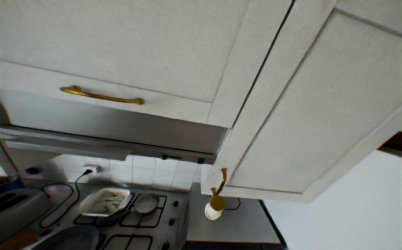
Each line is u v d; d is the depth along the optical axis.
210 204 0.514
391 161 0.316
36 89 0.222
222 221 0.539
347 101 0.269
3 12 0.176
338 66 0.233
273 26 0.192
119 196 0.717
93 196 0.650
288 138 0.313
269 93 0.245
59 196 0.684
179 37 0.200
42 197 0.561
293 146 0.327
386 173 0.318
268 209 0.656
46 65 0.211
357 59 0.228
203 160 0.330
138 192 0.808
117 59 0.211
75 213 0.620
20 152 0.334
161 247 0.554
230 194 0.411
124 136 0.312
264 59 0.226
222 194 0.409
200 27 0.195
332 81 0.246
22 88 0.221
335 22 0.199
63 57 0.206
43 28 0.187
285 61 0.218
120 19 0.186
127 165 0.741
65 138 0.284
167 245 0.550
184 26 0.193
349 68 0.235
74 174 0.759
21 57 0.204
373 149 0.336
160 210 0.720
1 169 0.312
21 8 0.175
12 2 0.172
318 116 0.285
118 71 0.220
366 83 0.251
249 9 0.181
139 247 0.539
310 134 0.310
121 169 0.756
